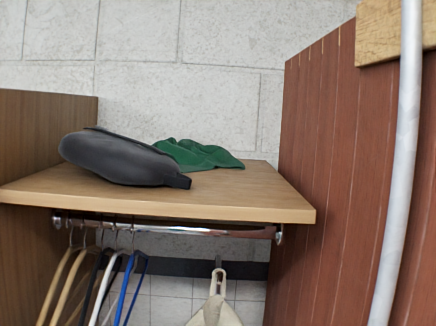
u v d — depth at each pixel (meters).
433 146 0.282
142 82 0.997
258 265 1.056
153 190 0.570
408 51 0.283
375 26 0.379
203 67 0.999
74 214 0.733
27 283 0.609
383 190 0.377
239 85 1.002
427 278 0.273
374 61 0.386
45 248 0.692
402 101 0.290
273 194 0.594
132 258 0.733
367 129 0.426
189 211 0.505
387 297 0.304
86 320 0.949
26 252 0.608
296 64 0.841
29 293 0.615
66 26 0.975
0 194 0.500
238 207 0.506
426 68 0.295
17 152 0.569
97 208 0.503
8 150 0.539
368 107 0.425
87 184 0.578
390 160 0.362
